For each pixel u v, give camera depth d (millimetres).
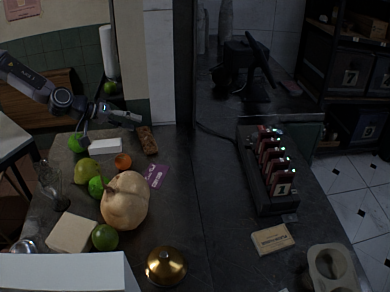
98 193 575
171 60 727
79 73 1845
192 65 789
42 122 1947
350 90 1720
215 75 1095
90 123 2138
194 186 657
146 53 704
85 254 245
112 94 1006
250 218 622
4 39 1546
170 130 833
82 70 1834
